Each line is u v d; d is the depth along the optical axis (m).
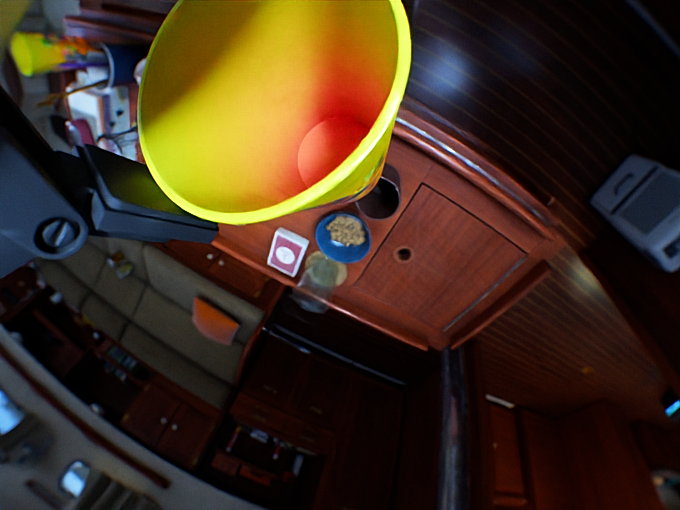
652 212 0.521
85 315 1.359
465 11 0.612
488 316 0.446
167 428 1.344
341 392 1.824
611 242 0.822
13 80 0.807
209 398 1.393
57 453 0.828
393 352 1.842
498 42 0.638
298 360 1.892
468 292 0.452
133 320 1.454
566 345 1.342
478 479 0.915
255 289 1.479
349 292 0.537
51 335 1.425
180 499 1.002
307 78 0.111
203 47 0.067
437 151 0.300
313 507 1.176
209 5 0.055
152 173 0.061
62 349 1.375
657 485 1.424
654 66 0.463
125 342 1.364
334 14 0.064
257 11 0.064
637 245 0.604
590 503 1.179
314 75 0.109
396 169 0.359
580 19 0.490
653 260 0.539
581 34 0.515
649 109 0.541
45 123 1.378
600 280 0.816
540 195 0.390
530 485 1.341
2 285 1.322
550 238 0.313
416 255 0.438
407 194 0.377
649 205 0.535
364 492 1.334
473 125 0.848
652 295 0.577
